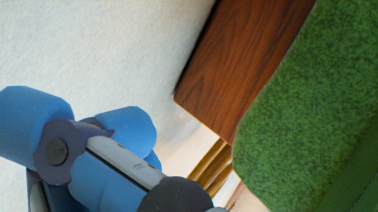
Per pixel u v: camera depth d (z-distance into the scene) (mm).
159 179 138
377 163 366
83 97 411
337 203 389
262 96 398
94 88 417
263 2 489
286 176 406
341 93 364
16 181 404
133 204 137
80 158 143
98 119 186
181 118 656
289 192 410
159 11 429
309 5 470
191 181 137
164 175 141
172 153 720
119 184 138
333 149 380
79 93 402
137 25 413
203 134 798
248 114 410
